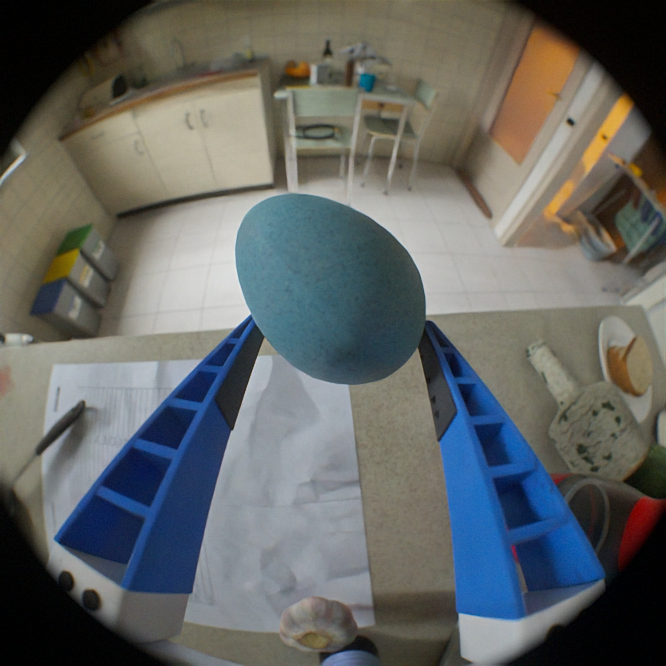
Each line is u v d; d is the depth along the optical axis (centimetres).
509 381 25.8
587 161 133.5
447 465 6.1
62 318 88.4
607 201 154.9
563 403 20.8
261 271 6.7
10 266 63.3
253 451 21.7
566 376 21.2
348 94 93.8
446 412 6.6
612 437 13.9
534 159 109.3
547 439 22.8
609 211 156.1
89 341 24.8
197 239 148.3
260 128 120.4
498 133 142.1
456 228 164.9
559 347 28.1
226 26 82.6
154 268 137.7
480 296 140.7
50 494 15.5
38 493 15.1
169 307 126.7
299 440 22.4
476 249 157.6
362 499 20.4
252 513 19.2
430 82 132.4
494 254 157.5
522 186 128.4
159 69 95.5
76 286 98.5
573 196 167.9
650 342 30.2
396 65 121.7
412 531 19.1
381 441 22.8
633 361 22.5
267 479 20.7
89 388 22.2
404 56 114.5
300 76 113.5
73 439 19.3
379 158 199.6
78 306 99.5
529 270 154.9
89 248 105.0
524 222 137.9
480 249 158.0
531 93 95.6
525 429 23.4
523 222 138.0
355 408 24.1
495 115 137.3
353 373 7.6
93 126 81.7
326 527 19.1
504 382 25.7
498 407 5.9
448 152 193.4
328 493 20.5
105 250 120.4
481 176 177.1
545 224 184.8
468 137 170.4
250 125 117.3
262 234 6.6
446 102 147.2
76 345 24.3
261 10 77.4
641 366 22.3
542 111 94.7
